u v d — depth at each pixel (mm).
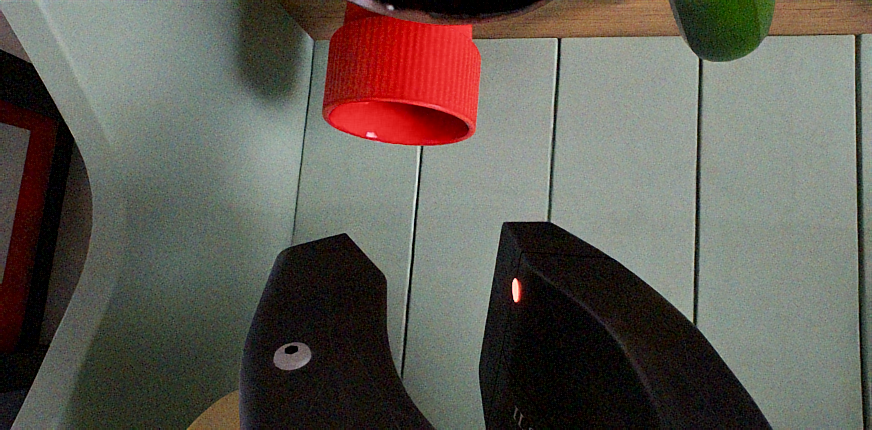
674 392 91
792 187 366
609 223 386
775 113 375
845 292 351
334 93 292
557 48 413
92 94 244
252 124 370
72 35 232
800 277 358
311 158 437
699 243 373
